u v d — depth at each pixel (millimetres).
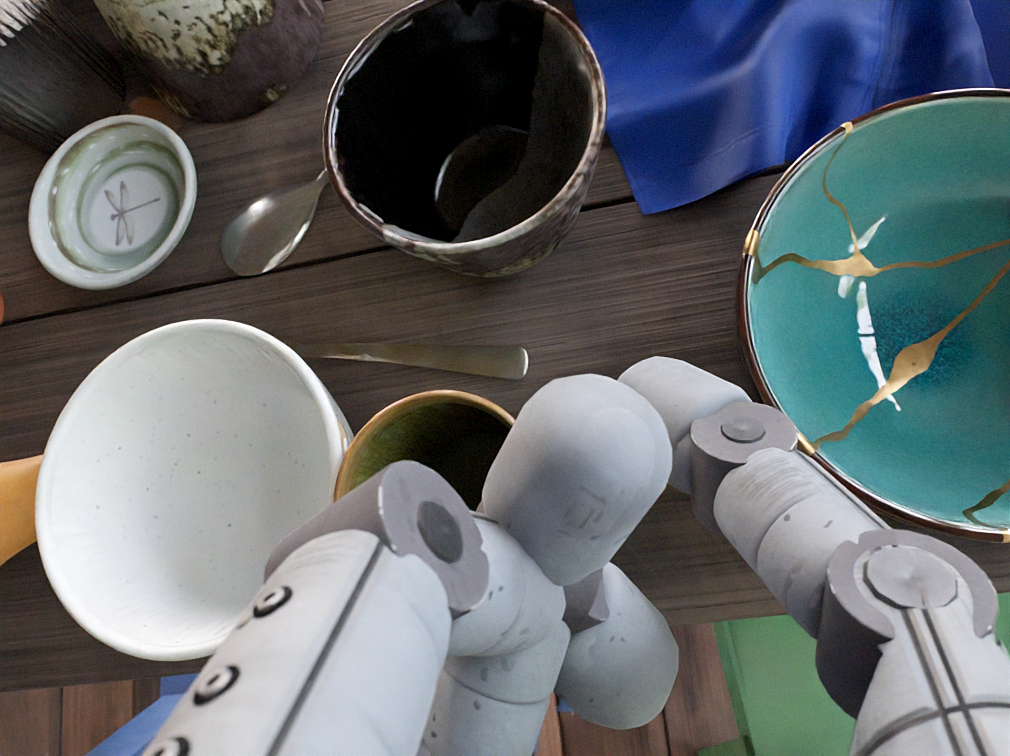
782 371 268
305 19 369
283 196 359
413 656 59
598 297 323
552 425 82
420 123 309
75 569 265
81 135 372
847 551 86
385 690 54
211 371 298
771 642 568
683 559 293
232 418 321
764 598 284
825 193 265
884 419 273
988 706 67
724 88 305
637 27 342
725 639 575
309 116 375
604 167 336
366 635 57
